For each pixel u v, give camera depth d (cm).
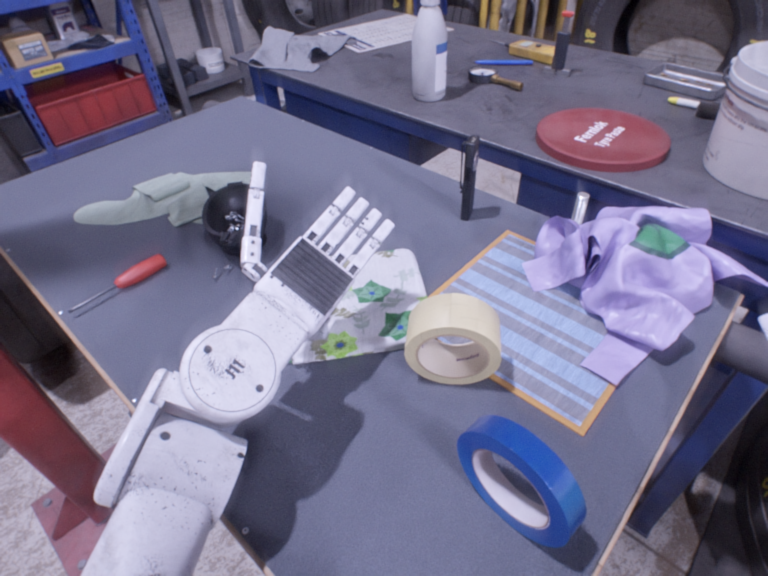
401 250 73.3
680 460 99.1
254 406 39.9
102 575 33.4
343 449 51.2
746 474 120.7
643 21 277.6
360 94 104.9
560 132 84.8
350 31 140.1
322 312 50.2
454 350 58.3
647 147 79.6
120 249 78.8
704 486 128.8
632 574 114.0
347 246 55.2
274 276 49.6
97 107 268.8
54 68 243.4
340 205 56.0
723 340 64.8
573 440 51.0
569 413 53.1
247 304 42.9
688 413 127.3
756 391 79.8
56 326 141.2
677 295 60.7
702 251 63.2
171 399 39.4
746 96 65.7
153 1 274.8
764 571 105.5
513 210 83.2
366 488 48.0
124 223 84.0
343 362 59.8
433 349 57.7
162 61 341.2
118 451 36.0
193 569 36.9
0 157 116.2
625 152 78.6
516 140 86.2
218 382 39.4
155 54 335.8
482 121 92.6
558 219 68.0
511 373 57.4
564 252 64.1
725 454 135.2
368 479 48.6
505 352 59.8
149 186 91.2
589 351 59.5
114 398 156.5
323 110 127.6
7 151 117.4
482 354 55.1
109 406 154.3
